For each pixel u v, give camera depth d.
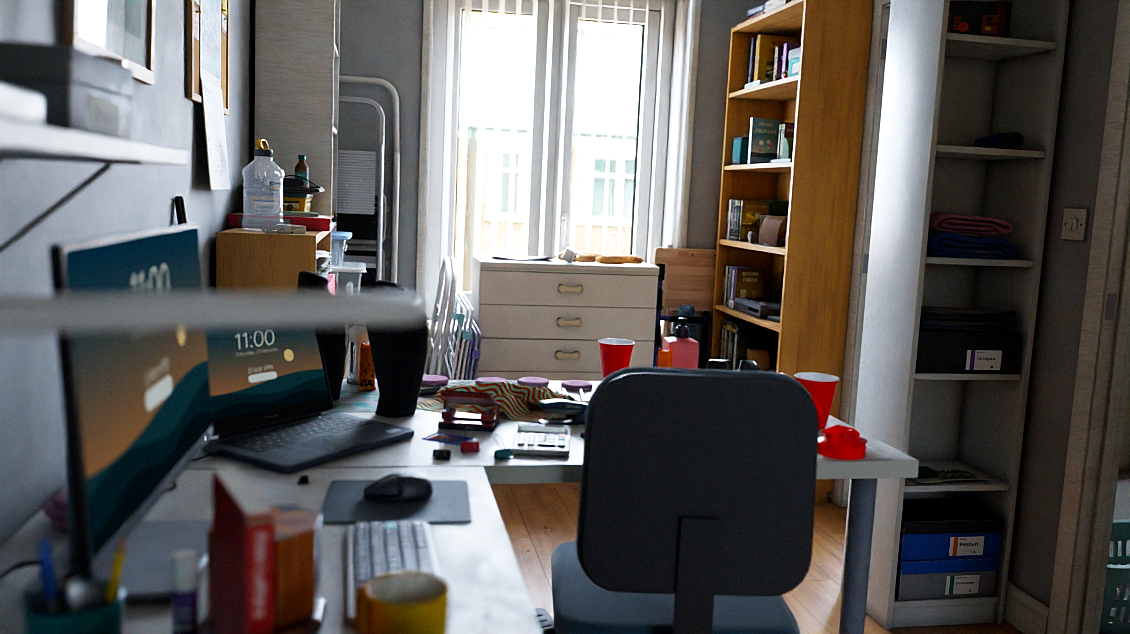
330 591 1.111
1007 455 2.778
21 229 1.188
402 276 4.324
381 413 1.968
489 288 3.933
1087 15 2.552
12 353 1.286
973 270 2.945
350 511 1.378
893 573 2.713
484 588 1.140
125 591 1.053
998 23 2.722
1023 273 2.727
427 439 1.799
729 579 1.588
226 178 2.759
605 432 1.549
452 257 4.171
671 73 4.710
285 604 0.974
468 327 3.849
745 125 4.417
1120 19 2.417
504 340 3.974
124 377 1.012
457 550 1.256
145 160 1.099
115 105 1.079
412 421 1.937
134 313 0.486
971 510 2.841
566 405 1.961
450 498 1.457
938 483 2.738
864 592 1.904
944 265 2.923
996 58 2.817
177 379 1.227
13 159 1.274
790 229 3.694
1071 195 2.596
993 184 2.870
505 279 3.941
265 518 0.766
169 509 1.359
